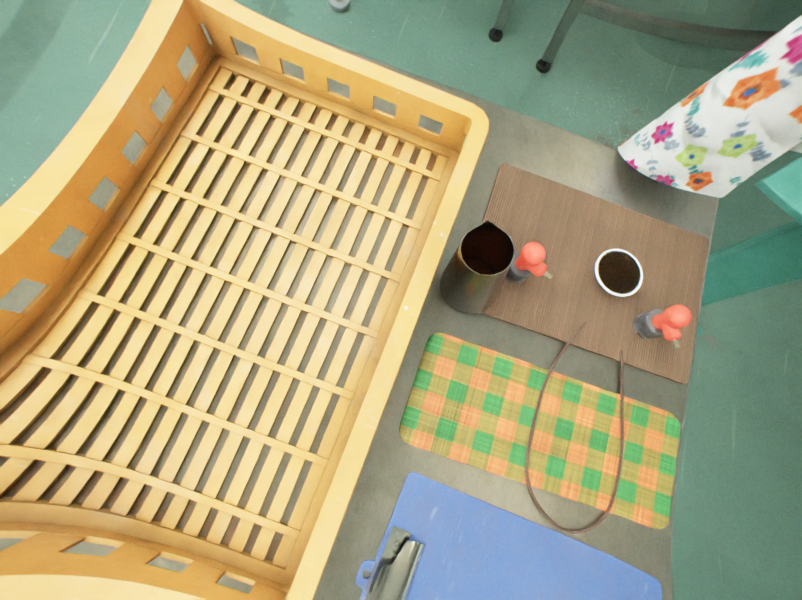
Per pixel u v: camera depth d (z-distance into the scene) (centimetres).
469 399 50.9
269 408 47.5
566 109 168.3
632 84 175.1
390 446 48.6
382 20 167.8
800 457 144.8
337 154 56.7
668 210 60.9
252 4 161.8
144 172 51.8
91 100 144.9
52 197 43.0
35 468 44.4
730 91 48.8
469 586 45.9
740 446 143.4
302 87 56.7
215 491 44.8
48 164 43.7
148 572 37.9
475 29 172.3
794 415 148.1
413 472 48.0
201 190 52.6
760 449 143.9
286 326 49.9
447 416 50.1
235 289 50.2
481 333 53.2
